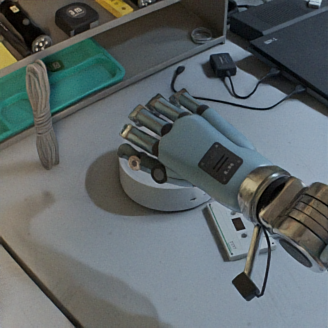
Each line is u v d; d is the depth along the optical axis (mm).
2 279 740
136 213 846
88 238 805
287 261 817
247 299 656
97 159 913
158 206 842
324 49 1135
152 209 854
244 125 1005
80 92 993
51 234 802
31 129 918
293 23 1199
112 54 1068
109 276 766
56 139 858
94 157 916
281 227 605
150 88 1052
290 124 1020
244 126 1003
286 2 1252
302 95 1082
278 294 778
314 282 797
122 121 982
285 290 783
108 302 739
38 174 878
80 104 974
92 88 981
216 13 1149
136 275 773
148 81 1067
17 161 892
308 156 968
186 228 837
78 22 885
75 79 1006
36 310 716
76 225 818
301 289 787
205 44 1133
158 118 703
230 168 664
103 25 917
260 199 645
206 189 674
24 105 946
